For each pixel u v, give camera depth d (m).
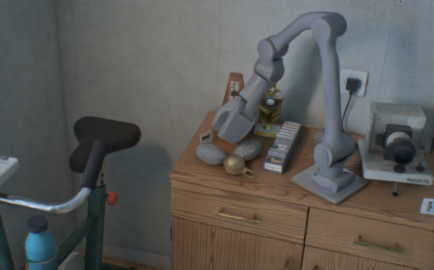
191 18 2.076
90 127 2.021
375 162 1.822
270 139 2.044
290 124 2.024
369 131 1.903
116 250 2.674
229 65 2.119
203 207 1.883
